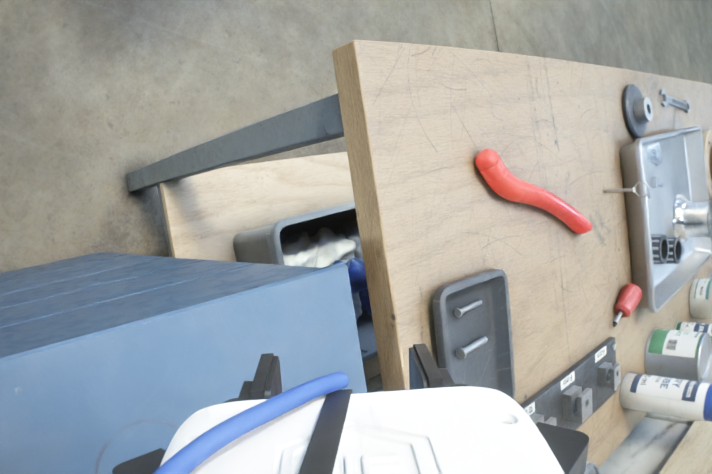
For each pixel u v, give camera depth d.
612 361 0.831
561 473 0.112
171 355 0.352
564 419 0.728
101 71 1.160
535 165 0.692
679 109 1.121
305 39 1.536
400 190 0.532
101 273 0.672
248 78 1.417
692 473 0.755
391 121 0.525
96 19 1.144
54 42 1.083
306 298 0.424
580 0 2.687
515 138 0.663
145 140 1.236
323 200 1.284
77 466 0.306
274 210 1.197
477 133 0.612
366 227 0.535
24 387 0.288
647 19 3.387
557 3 2.512
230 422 0.121
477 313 0.606
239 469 0.117
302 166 1.245
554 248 0.723
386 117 0.520
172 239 1.044
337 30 1.612
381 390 1.412
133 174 1.158
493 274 0.594
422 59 0.554
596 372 0.791
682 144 1.116
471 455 0.119
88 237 1.149
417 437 0.129
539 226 0.697
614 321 0.834
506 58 0.655
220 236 1.112
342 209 1.042
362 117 0.508
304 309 0.423
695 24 4.283
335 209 1.031
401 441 0.126
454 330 0.580
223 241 1.117
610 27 2.933
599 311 0.818
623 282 0.881
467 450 0.121
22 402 0.286
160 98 1.258
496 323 0.622
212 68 1.347
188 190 1.066
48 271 0.830
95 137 1.157
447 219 0.577
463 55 0.599
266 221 1.184
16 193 1.042
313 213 0.999
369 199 0.523
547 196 0.663
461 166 0.593
